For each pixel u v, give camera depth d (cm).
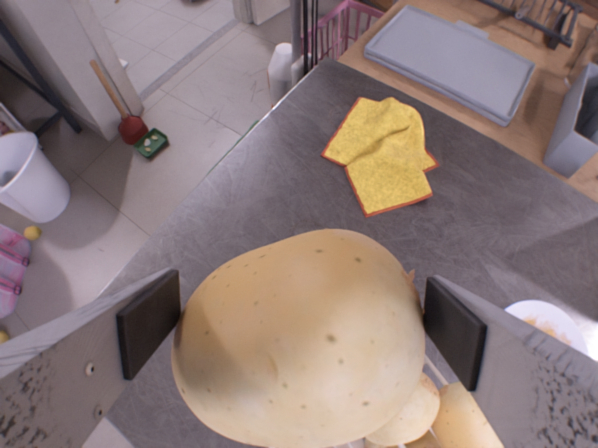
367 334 6.9
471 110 66.5
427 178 55.3
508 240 50.3
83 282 132.8
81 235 141.8
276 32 193.0
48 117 172.8
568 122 55.8
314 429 7.0
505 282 47.6
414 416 23.2
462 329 7.1
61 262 136.7
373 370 6.8
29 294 131.0
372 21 195.9
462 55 71.1
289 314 7.2
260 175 56.4
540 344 5.0
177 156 157.2
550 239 50.1
